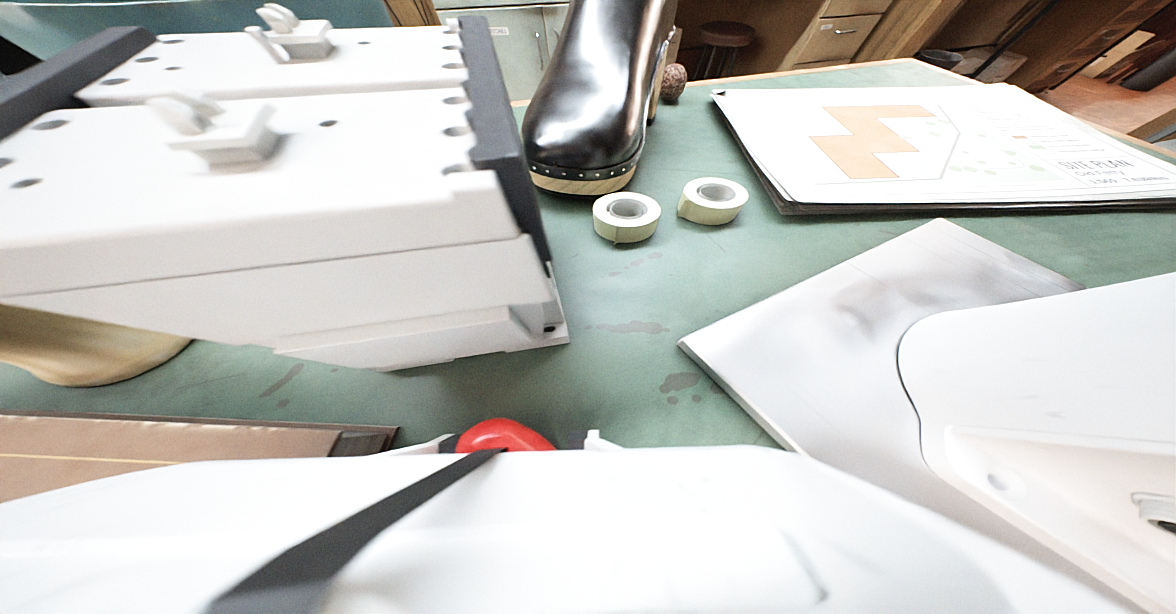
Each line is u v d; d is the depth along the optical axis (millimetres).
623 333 166
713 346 148
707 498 51
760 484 55
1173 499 82
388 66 82
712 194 223
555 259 196
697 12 1481
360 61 84
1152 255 208
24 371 149
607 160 195
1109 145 267
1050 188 230
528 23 1027
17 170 53
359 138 61
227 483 62
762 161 240
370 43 92
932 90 326
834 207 216
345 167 55
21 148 57
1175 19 2315
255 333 85
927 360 133
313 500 53
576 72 183
